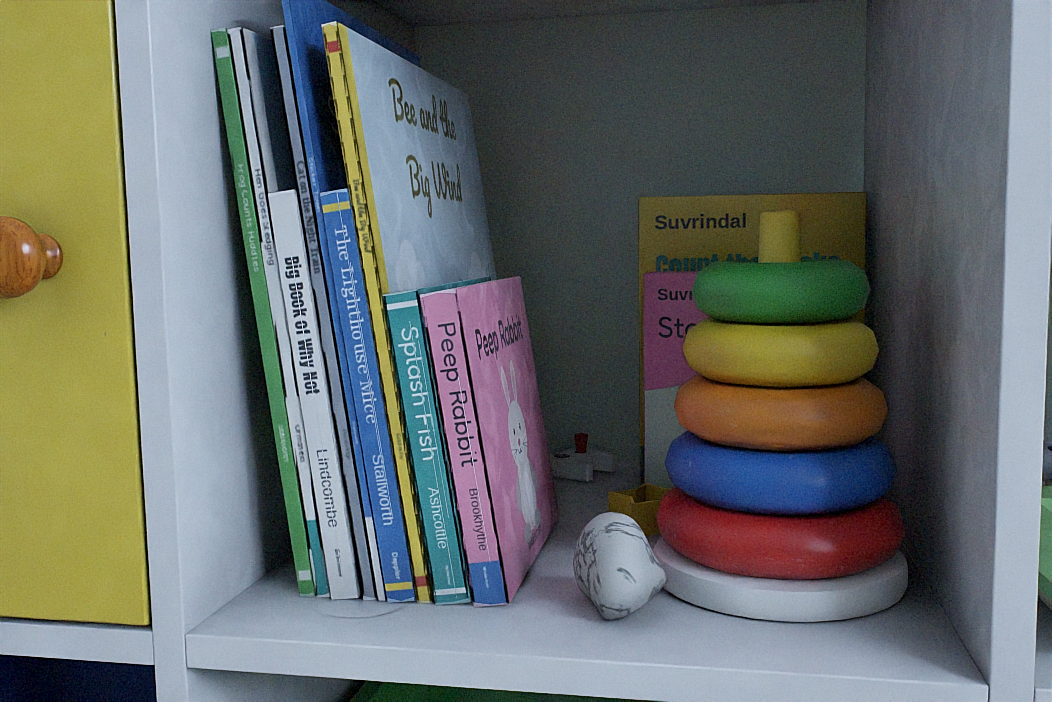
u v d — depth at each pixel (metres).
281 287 0.481
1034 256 0.366
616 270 0.800
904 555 0.542
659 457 0.649
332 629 0.454
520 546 0.512
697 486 0.474
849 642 0.429
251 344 0.516
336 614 0.472
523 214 0.810
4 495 0.462
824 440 0.454
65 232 0.442
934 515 0.486
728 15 0.763
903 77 0.573
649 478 0.653
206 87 0.470
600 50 0.784
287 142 0.506
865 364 0.466
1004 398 0.373
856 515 0.463
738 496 0.459
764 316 0.462
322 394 0.481
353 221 0.470
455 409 0.469
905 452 0.563
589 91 0.789
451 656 0.428
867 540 0.455
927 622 0.449
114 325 0.442
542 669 0.420
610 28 0.781
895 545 0.468
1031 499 0.375
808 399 0.454
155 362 0.440
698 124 0.776
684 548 0.479
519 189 0.809
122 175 0.435
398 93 0.539
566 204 0.802
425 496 0.477
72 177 0.438
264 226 0.479
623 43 0.780
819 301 0.455
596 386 0.814
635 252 0.796
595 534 0.462
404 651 0.432
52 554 0.461
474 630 0.450
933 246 0.490
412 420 0.474
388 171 0.504
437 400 0.471
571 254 0.806
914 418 0.537
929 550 0.497
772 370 0.456
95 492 0.453
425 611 0.474
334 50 0.462
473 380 0.469
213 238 0.477
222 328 0.486
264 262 0.481
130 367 0.443
